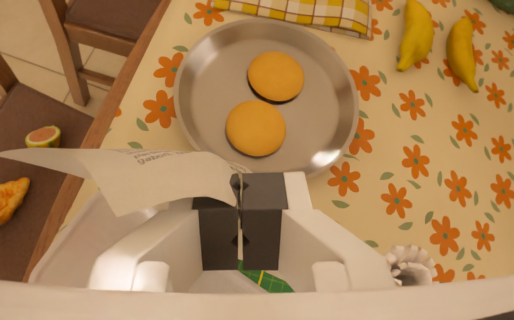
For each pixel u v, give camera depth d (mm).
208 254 96
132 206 79
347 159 415
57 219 357
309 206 91
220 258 97
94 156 92
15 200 609
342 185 406
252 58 431
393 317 54
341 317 55
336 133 416
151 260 78
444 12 500
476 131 451
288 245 92
